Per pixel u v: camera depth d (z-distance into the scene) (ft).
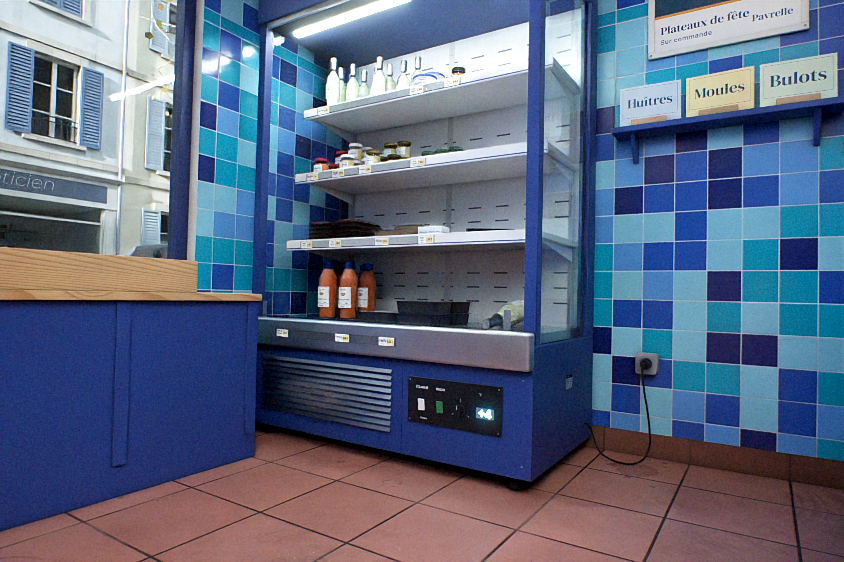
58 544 3.935
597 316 6.867
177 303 5.358
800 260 5.721
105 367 4.771
